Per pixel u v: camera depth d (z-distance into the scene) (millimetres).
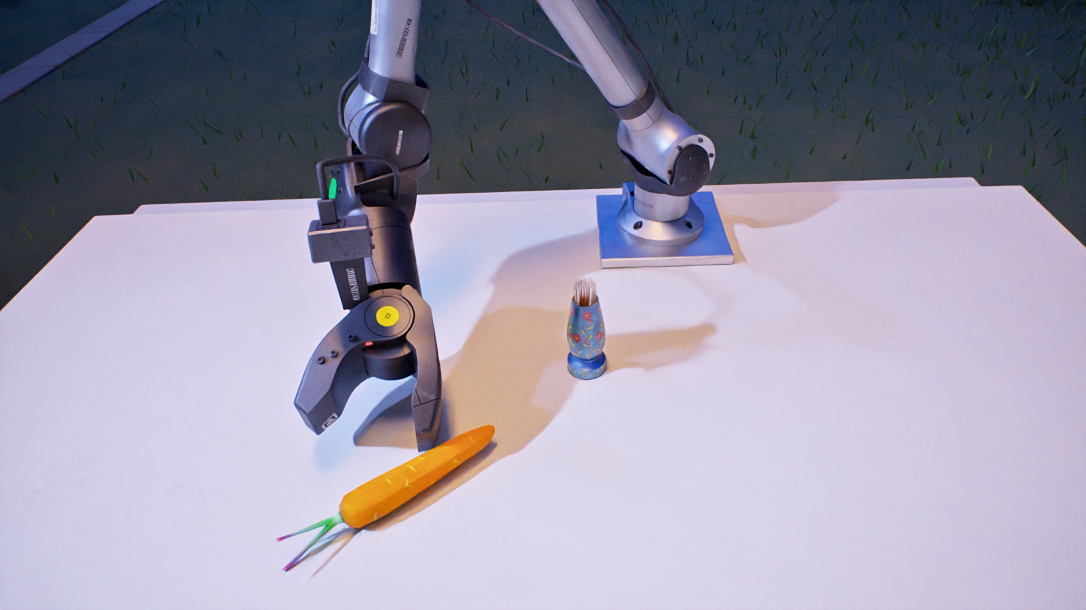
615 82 723
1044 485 569
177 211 990
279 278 844
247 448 636
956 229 868
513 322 761
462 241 892
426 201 982
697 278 810
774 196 948
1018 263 808
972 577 510
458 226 921
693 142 769
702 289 794
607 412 653
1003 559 520
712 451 612
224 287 834
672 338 730
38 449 644
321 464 618
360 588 523
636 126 770
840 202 930
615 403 661
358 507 548
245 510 583
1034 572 511
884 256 829
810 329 732
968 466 588
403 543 552
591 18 671
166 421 666
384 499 556
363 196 656
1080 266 799
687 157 768
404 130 630
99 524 577
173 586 530
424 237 903
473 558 540
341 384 599
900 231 870
